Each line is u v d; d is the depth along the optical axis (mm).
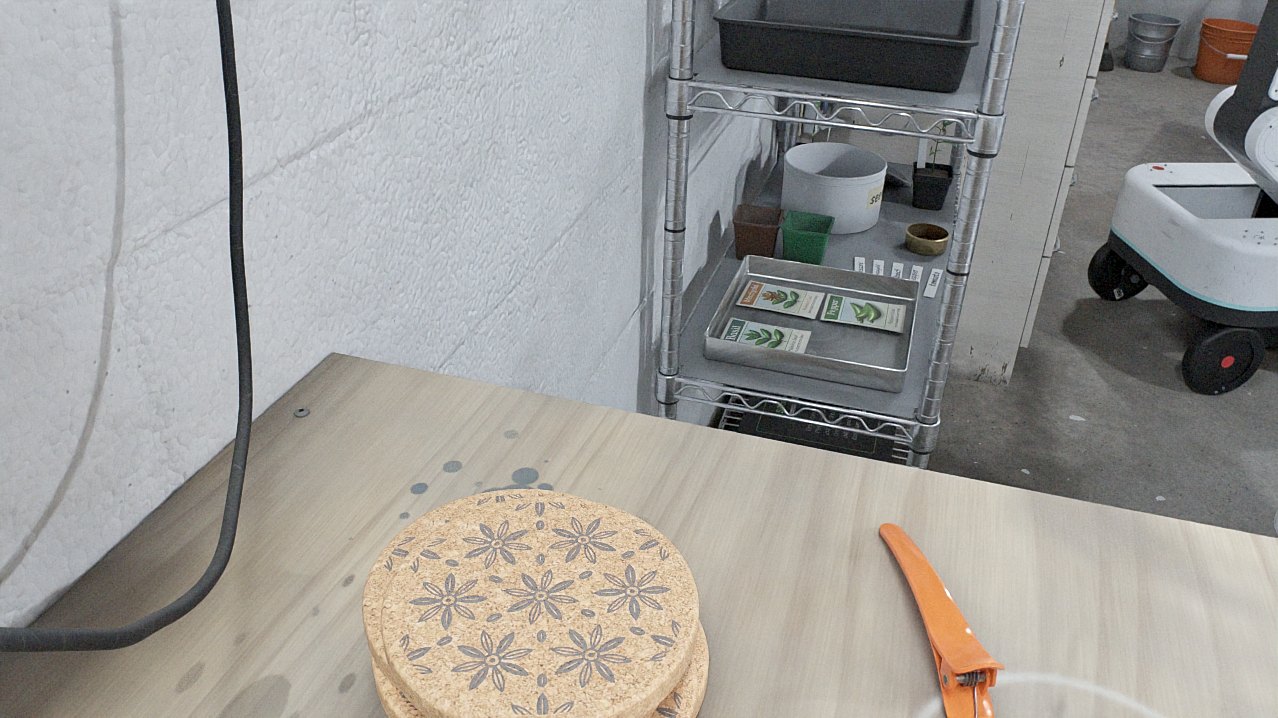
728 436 498
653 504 452
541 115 801
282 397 522
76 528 400
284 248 504
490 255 755
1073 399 2151
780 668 371
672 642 291
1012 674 369
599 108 936
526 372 877
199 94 424
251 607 392
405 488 459
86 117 367
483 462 477
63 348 378
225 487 457
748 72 1072
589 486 463
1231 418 2096
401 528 435
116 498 420
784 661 374
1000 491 464
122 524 426
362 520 439
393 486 460
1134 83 4380
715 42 1184
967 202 1018
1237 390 2193
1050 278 2660
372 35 546
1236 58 4304
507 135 745
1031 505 455
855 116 1993
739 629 388
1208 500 1856
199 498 449
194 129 425
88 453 400
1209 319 2080
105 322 397
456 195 682
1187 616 395
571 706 271
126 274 403
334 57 514
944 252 1572
